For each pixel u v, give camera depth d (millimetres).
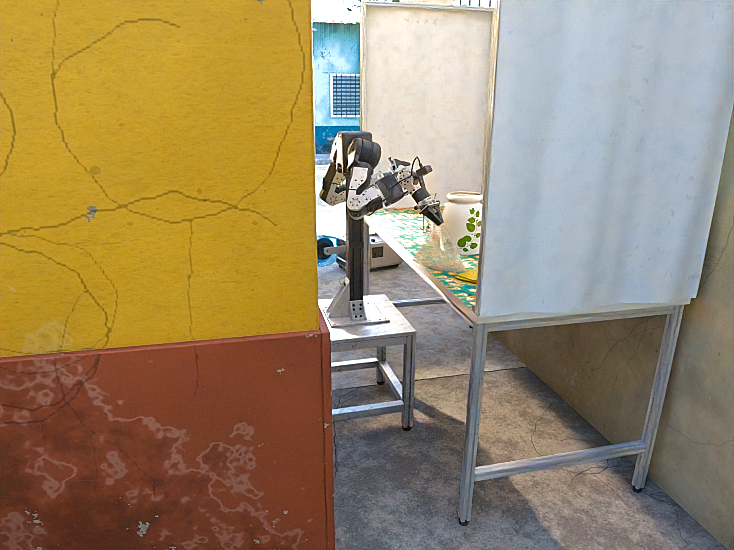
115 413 1032
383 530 1728
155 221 957
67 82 855
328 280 4185
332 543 1260
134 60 869
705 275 1662
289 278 1050
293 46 919
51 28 826
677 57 1360
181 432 1077
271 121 950
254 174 972
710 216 1541
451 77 2845
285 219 1011
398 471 2012
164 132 914
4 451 1003
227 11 878
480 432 2252
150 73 881
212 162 948
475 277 1772
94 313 982
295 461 1162
